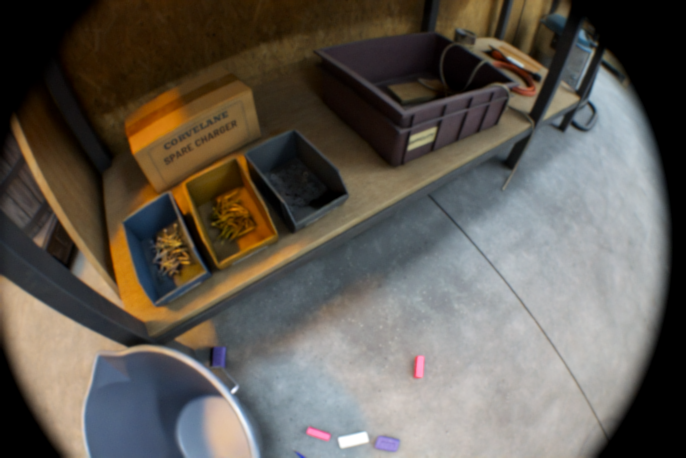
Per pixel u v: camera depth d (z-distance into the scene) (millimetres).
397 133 520
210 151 586
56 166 413
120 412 383
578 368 567
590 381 541
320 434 525
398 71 750
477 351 622
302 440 536
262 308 683
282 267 514
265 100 726
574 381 551
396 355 627
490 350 621
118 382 378
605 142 1074
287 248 510
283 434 542
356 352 633
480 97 542
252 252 474
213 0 519
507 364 600
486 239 769
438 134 564
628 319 613
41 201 582
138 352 365
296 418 561
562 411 516
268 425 551
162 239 495
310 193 555
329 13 718
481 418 541
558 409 521
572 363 577
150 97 632
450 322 660
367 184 578
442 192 848
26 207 529
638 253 735
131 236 466
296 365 619
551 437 486
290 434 543
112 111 583
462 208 820
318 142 637
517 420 526
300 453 521
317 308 684
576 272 710
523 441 496
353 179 584
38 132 347
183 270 486
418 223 794
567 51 480
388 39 640
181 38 557
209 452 506
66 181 449
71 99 428
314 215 494
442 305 682
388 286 708
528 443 490
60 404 508
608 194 878
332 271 729
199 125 522
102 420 334
